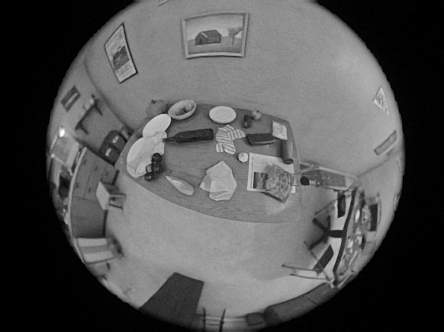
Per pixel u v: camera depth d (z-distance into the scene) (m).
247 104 0.728
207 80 0.587
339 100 0.317
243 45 0.299
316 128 0.668
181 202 0.387
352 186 0.431
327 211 0.853
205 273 0.538
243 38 0.256
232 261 0.660
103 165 0.722
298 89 0.456
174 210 0.962
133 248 0.514
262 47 0.293
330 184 1.097
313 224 0.804
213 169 0.457
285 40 0.198
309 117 0.611
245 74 0.498
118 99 0.706
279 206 0.384
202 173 0.463
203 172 0.466
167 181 0.431
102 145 0.847
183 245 0.739
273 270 0.520
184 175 0.453
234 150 0.528
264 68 0.420
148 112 0.577
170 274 0.437
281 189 0.373
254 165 0.491
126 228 0.661
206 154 0.515
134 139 0.565
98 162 0.618
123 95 0.661
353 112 0.281
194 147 0.535
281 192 0.374
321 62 0.196
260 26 0.166
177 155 0.507
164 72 0.505
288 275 0.403
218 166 0.470
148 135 0.561
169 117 0.616
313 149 0.934
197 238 0.811
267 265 0.586
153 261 0.500
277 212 0.369
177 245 0.726
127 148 0.521
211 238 0.825
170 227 0.841
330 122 0.527
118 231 0.571
